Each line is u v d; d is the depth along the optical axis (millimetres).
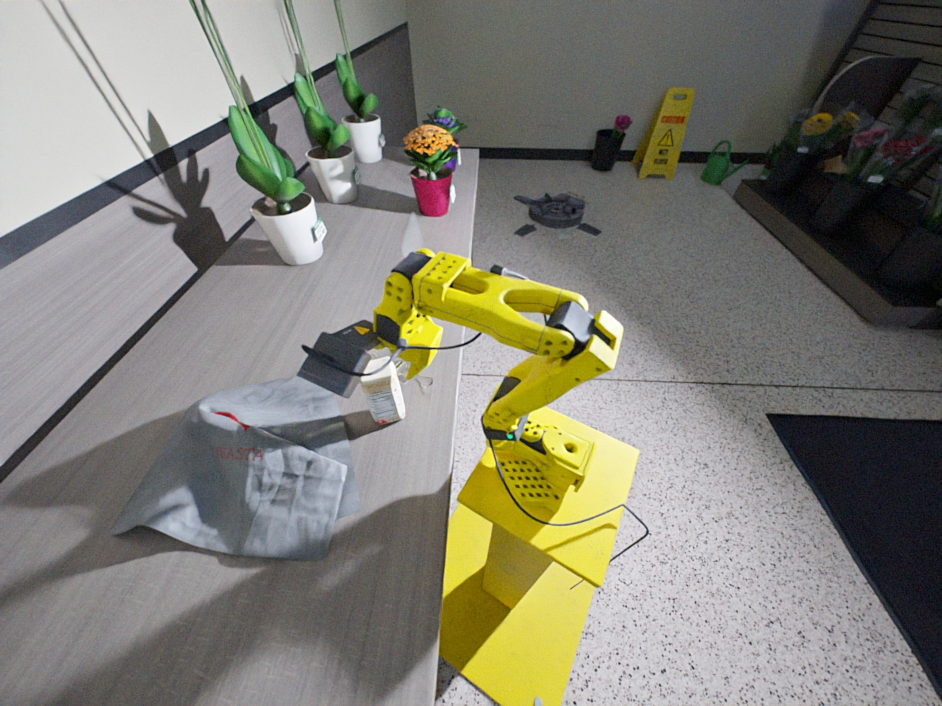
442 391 537
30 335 491
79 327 550
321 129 816
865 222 2039
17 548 388
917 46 2136
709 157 2972
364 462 458
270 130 1016
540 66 2786
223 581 368
